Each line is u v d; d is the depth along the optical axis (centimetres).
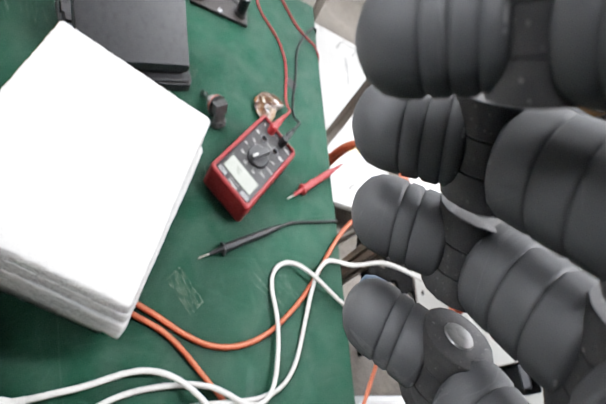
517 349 8.7
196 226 54.8
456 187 8.7
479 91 6.3
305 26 85.4
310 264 62.6
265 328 54.6
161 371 44.5
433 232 10.2
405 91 6.6
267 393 50.7
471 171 8.3
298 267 60.0
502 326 8.8
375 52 6.4
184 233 53.4
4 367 38.6
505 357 54.9
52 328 41.8
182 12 58.1
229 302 53.2
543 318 8.1
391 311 11.2
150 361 45.5
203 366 48.4
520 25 5.3
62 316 42.1
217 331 50.9
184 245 52.8
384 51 6.3
